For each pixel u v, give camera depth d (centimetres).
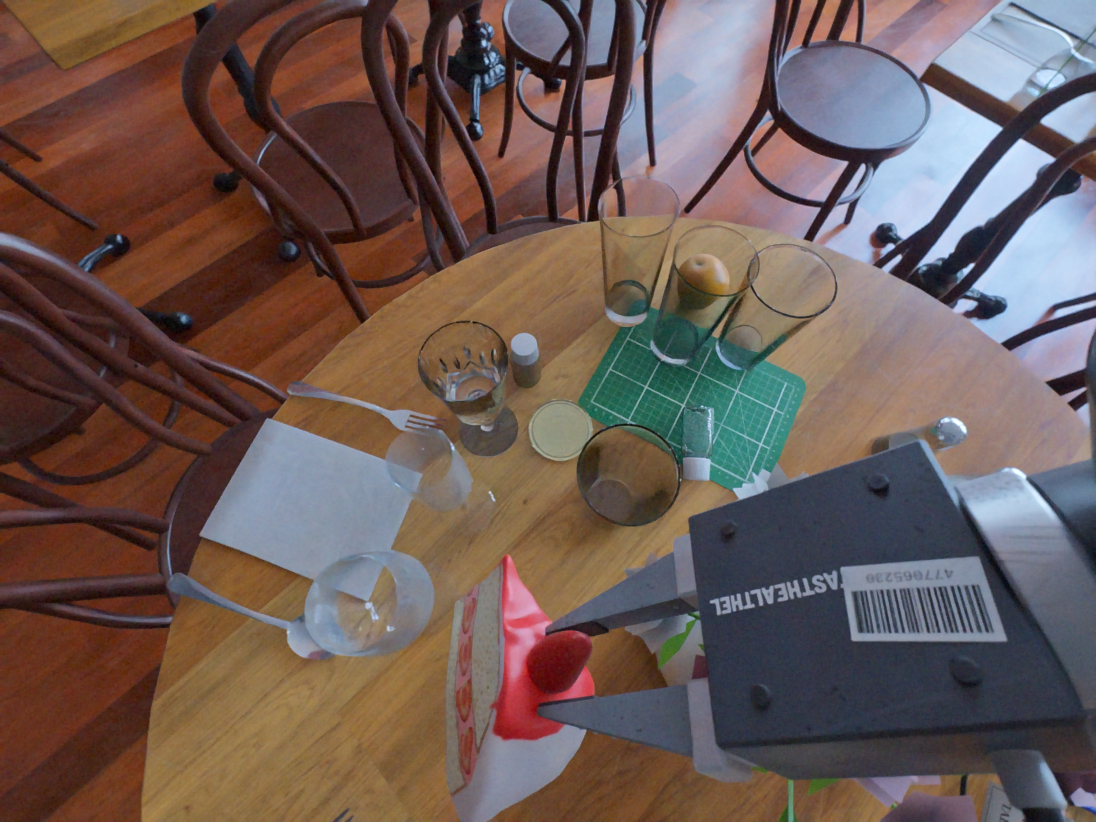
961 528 13.9
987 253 83.9
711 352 62.0
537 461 56.5
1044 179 73.8
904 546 14.5
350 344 61.6
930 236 87.0
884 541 15.0
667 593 21.0
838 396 60.4
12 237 55.3
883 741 12.7
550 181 97.1
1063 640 11.7
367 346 61.6
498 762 21.7
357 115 117.9
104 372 91.3
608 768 45.7
